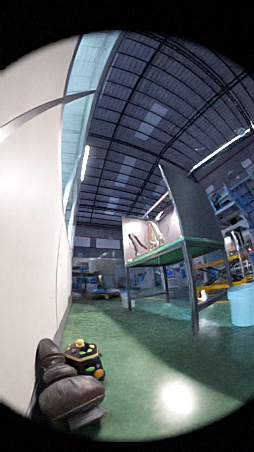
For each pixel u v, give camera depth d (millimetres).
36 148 225
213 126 4880
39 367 196
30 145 190
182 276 4048
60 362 222
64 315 996
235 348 285
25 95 76
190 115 4658
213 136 5697
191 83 2479
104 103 4438
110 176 9983
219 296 826
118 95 3934
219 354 304
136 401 161
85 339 697
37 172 285
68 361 255
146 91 3601
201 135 5977
